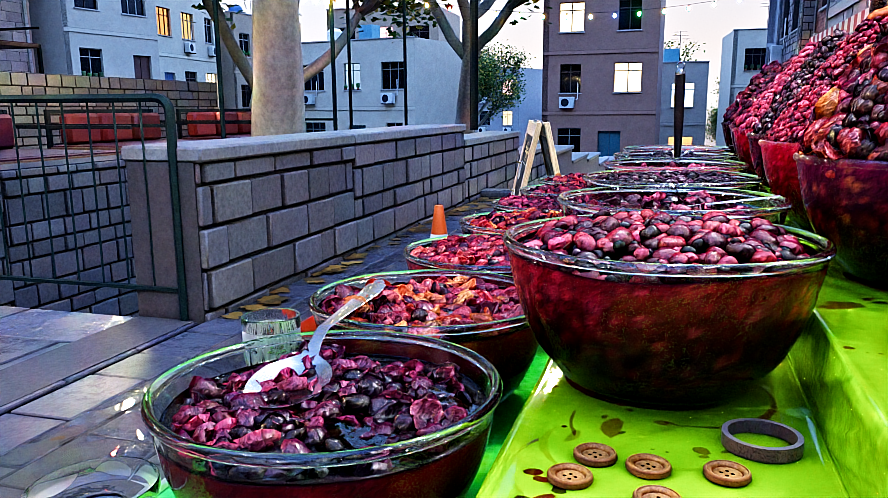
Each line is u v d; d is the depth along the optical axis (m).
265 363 0.684
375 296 0.913
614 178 1.183
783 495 0.480
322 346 0.719
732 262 0.552
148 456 2.140
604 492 0.483
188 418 0.575
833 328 0.594
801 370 0.666
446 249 1.134
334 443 0.533
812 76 1.219
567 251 0.610
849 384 0.488
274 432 0.533
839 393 0.523
